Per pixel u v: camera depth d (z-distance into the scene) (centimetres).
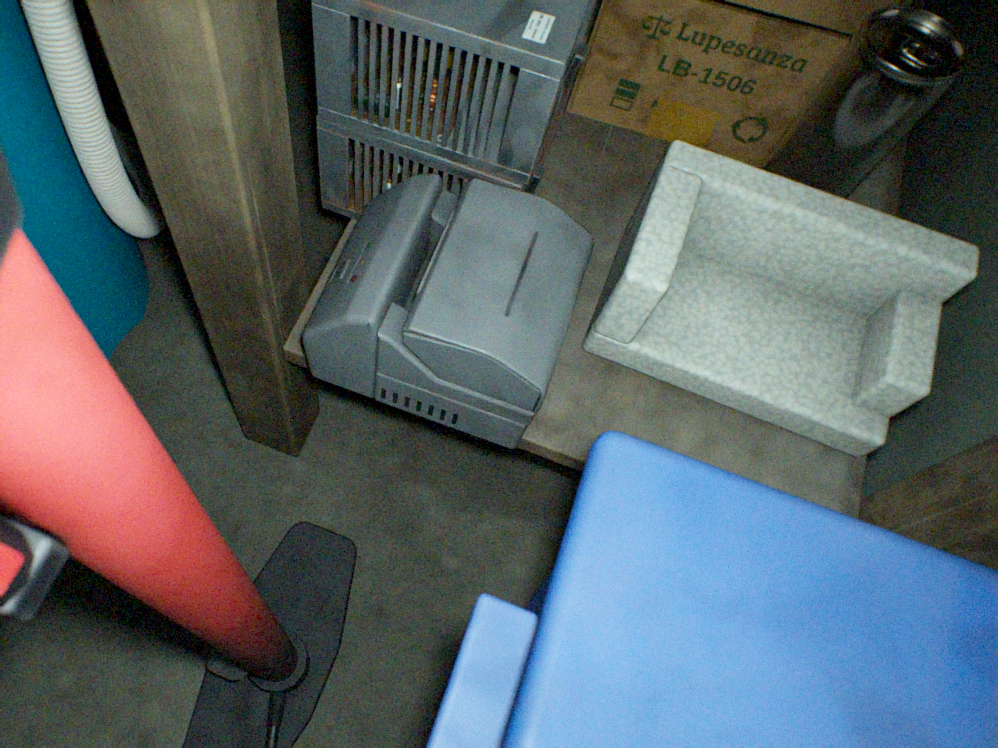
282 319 46.6
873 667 23.0
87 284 58.8
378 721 57.8
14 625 59.1
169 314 71.4
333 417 68.0
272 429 61.5
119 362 69.0
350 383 45.2
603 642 22.8
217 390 68.4
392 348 39.3
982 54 73.8
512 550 64.0
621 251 48.3
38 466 11.6
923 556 24.6
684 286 48.4
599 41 51.9
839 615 23.6
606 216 54.0
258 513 63.9
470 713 22.3
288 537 62.1
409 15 36.3
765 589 23.8
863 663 23.0
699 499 24.9
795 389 45.7
